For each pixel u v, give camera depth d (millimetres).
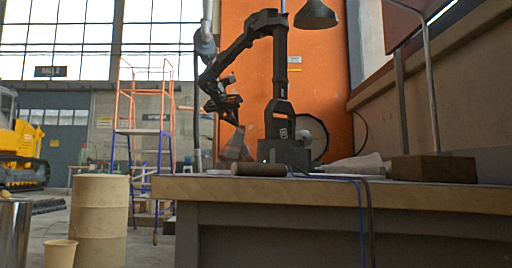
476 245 785
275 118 1231
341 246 807
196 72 8970
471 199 738
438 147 1258
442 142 1429
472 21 1154
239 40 1413
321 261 804
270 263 813
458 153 1182
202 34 8394
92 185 4285
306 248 812
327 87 2779
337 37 2849
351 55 2771
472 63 1231
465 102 1273
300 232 820
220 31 2949
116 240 4256
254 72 2852
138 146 18810
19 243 3947
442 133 1428
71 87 19778
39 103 19604
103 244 4176
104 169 14547
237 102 1516
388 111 2001
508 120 1063
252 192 777
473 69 1226
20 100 19735
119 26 20246
